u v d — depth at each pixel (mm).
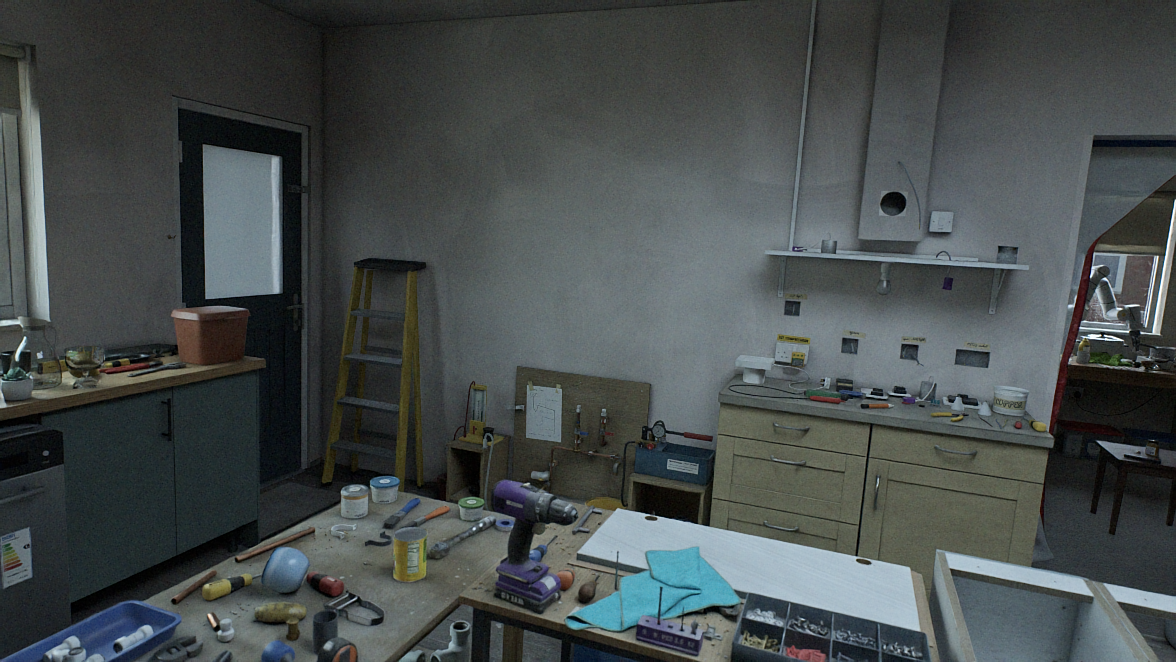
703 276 3439
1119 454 4054
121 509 2614
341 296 4264
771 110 3240
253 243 3825
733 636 1334
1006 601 1562
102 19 2932
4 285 2812
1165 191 5733
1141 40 2715
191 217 3442
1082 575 3478
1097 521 4214
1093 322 6030
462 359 3997
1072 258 2873
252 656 1321
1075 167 2836
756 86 3253
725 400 2955
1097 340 5621
